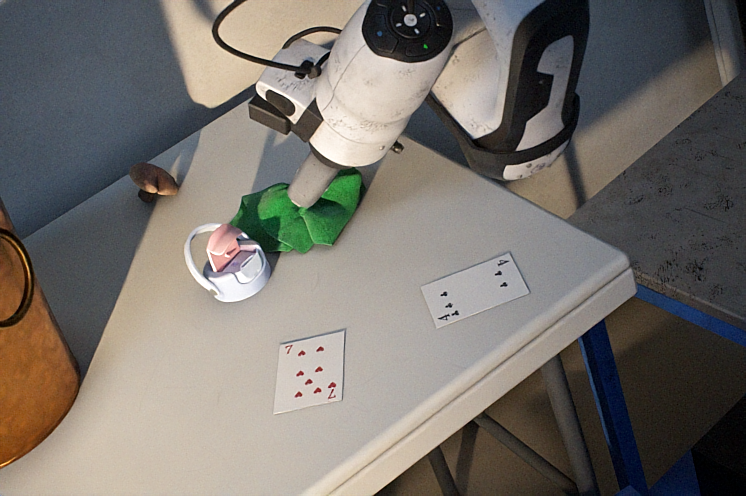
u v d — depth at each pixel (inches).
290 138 55.39
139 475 41.37
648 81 77.19
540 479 73.74
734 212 47.08
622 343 80.34
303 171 44.33
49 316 44.56
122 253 52.31
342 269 46.71
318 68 41.19
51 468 43.03
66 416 45.00
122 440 43.01
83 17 55.20
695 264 45.53
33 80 55.05
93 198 56.67
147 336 47.24
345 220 48.49
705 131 51.55
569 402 49.45
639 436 73.95
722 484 55.84
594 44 73.36
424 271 45.10
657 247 46.89
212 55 59.53
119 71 57.17
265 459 40.12
